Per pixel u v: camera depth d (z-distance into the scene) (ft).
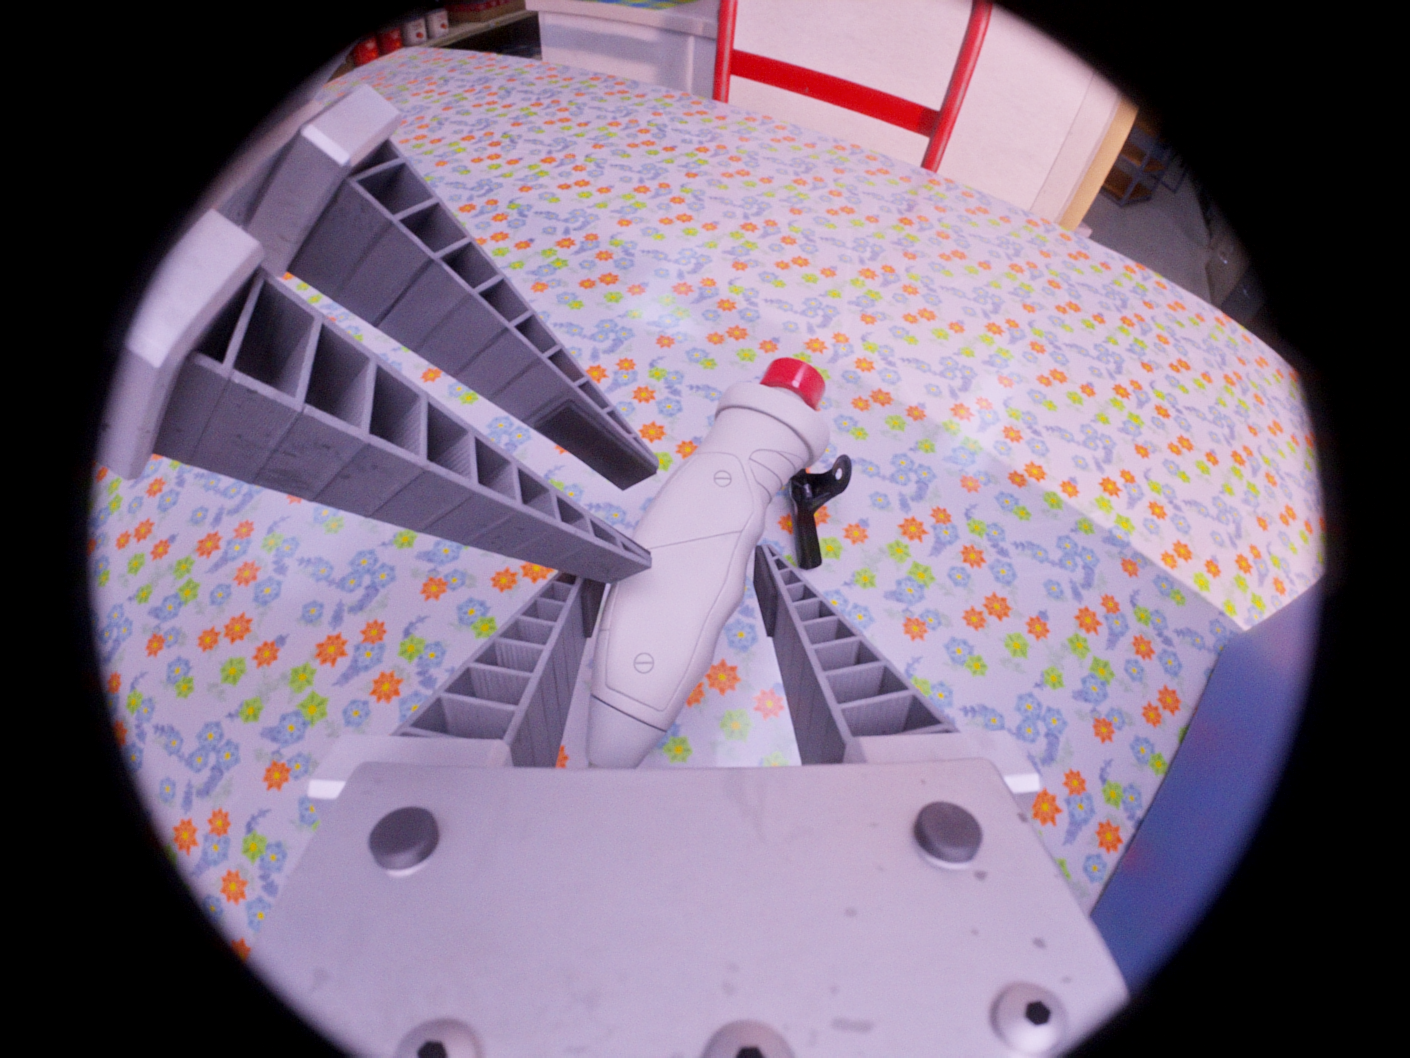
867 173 1.807
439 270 0.324
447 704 0.295
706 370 1.235
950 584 1.006
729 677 0.888
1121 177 8.801
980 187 2.708
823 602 0.420
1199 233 8.648
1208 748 0.768
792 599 0.454
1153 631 0.988
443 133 1.785
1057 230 1.754
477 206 1.527
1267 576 1.082
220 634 0.847
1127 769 0.852
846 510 1.071
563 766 0.802
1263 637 0.828
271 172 0.260
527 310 0.390
